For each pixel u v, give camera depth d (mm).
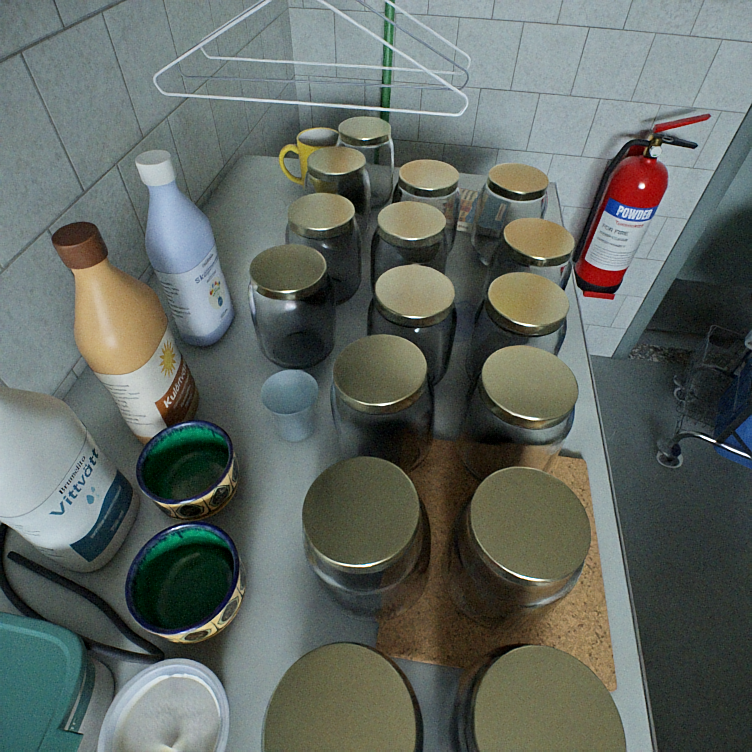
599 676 390
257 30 993
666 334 1939
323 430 549
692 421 1666
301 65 1249
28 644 328
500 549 322
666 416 1679
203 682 360
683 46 1089
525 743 256
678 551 1365
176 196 503
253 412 564
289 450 531
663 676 1159
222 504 458
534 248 555
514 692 272
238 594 389
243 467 516
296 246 550
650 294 1608
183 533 412
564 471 514
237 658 398
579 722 263
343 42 1194
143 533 467
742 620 1244
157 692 354
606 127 1249
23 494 334
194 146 808
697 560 1348
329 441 539
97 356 415
